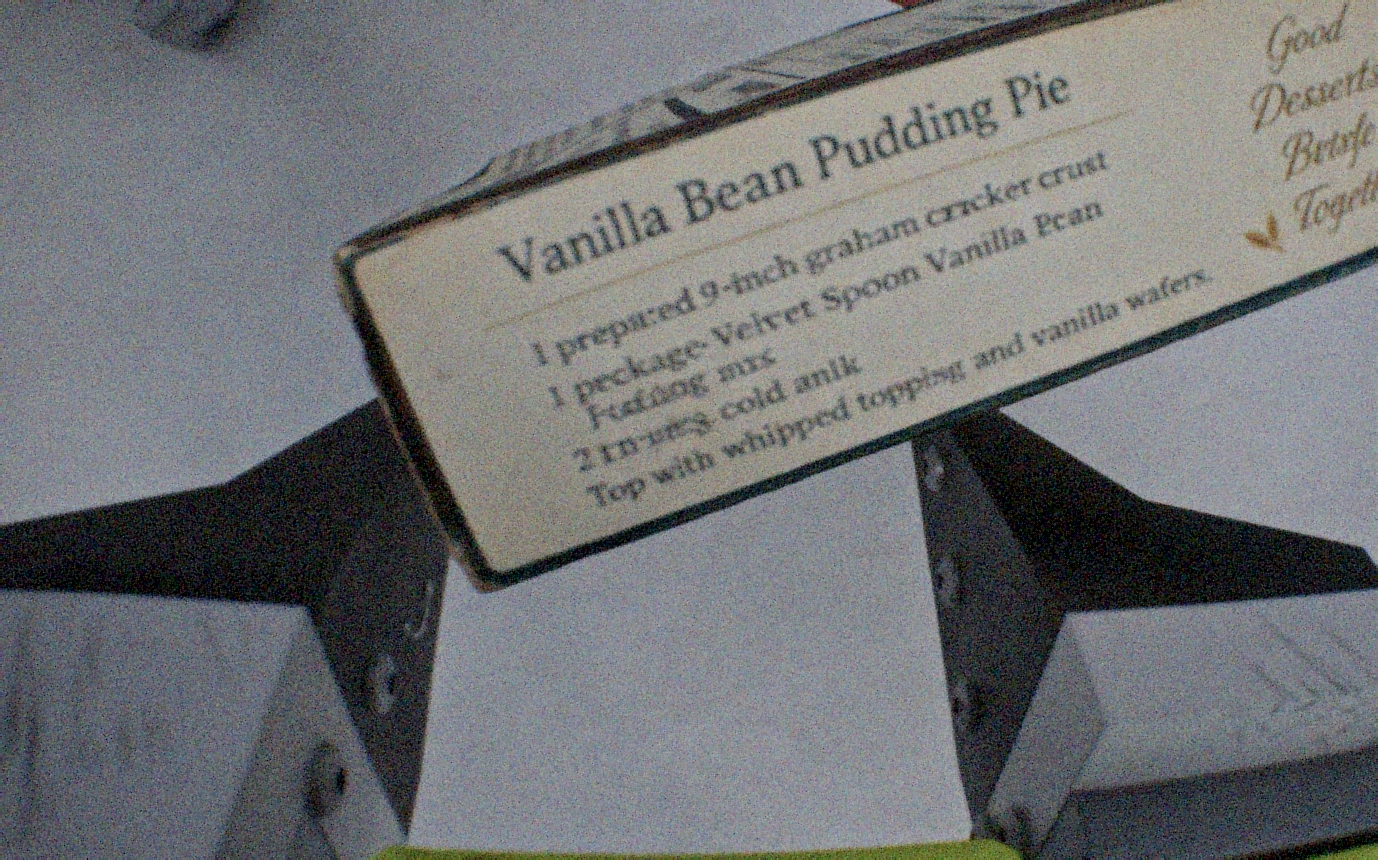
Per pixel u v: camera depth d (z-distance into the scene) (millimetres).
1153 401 280
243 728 55
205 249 232
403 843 84
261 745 55
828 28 251
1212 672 72
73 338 229
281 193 234
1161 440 282
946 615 111
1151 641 74
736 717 274
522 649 262
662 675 269
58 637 57
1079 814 71
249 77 228
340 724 70
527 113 242
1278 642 76
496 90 240
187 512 75
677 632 268
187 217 230
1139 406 279
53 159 221
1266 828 71
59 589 63
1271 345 283
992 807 92
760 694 274
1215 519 95
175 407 236
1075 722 73
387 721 82
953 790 289
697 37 246
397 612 87
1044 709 80
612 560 262
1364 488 296
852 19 251
